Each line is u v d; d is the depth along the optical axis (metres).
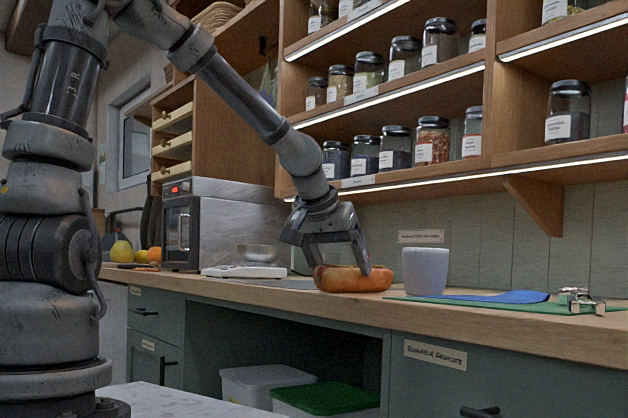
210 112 2.054
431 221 1.612
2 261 0.527
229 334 1.528
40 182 0.543
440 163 1.196
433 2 1.326
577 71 1.145
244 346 1.560
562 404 0.586
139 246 3.863
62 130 0.554
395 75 1.367
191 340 1.458
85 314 0.565
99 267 0.606
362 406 1.181
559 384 0.589
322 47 1.630
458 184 1.317
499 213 1.421
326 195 0.854
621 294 1.171
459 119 1.528
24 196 0.534
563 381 0.586
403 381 0.782
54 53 0.568
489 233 1.446
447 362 0.715
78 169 0.587
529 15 1.144
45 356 0.534
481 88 1.277
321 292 0.933
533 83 1.167
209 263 1.698
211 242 1.699
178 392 0.879
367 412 1.113
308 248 0.920
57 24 0.571
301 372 1.492
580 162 0.956
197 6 2.512
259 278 1.554
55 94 0.563
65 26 0.572
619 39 0.982
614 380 0.542
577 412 0.573
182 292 1.400
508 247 1.398
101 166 4.694
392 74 1.374
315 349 1.719
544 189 1.220
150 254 2.131
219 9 2.175
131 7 0.617
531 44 1.019
